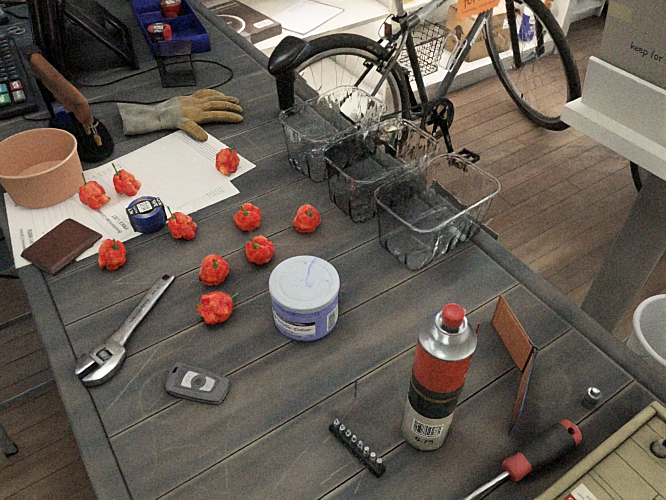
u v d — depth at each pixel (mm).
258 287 847
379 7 2441
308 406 706
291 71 1113
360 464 653
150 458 659
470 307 819
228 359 756
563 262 2089
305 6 2426
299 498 626
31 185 933
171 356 759
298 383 730
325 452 663
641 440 642
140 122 1122
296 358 757
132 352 764
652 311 1641
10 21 1524
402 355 760
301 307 722
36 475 1524
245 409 703
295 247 907
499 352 763
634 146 734
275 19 2331
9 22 1520
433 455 661
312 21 2317
